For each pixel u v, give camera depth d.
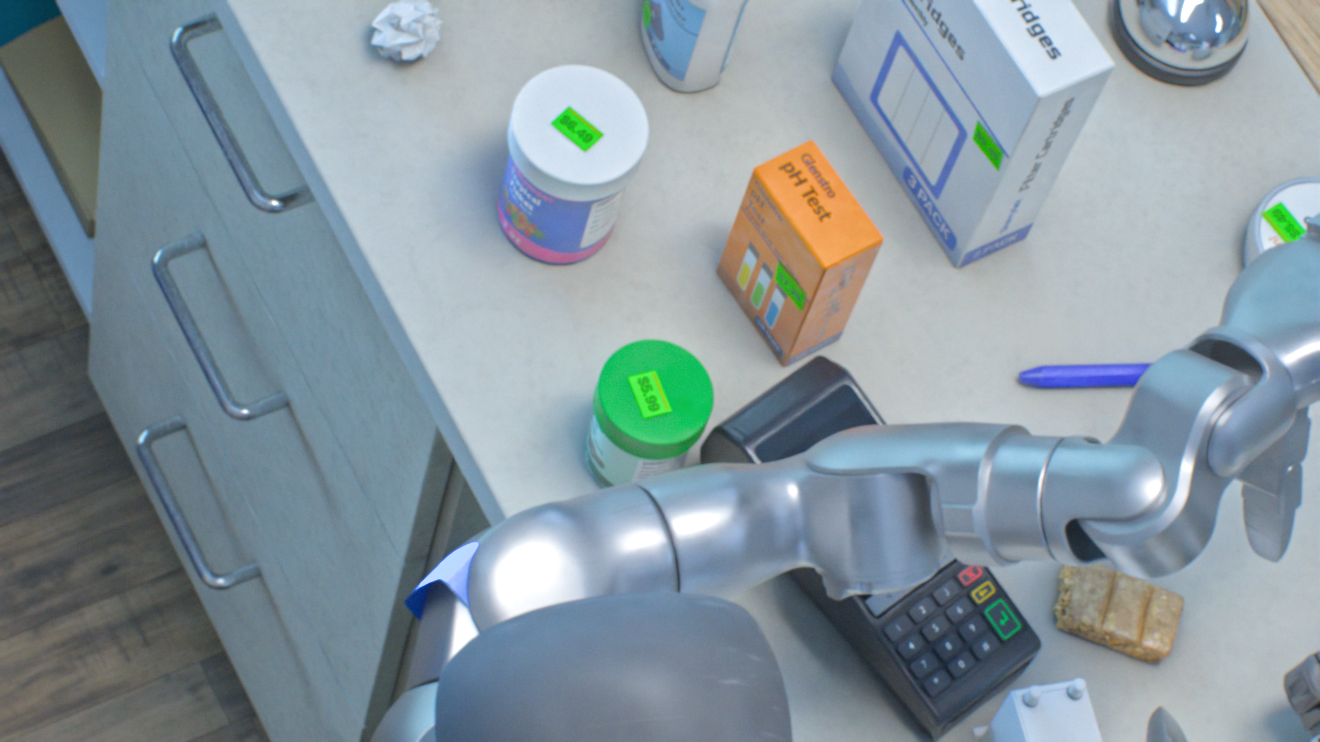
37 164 2.780
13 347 2.819
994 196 1.873
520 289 1.885
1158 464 1.549
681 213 1.927
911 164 1.940
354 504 2.164
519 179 1.846
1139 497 1.543
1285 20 2.067
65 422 2.796
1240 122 2.026
